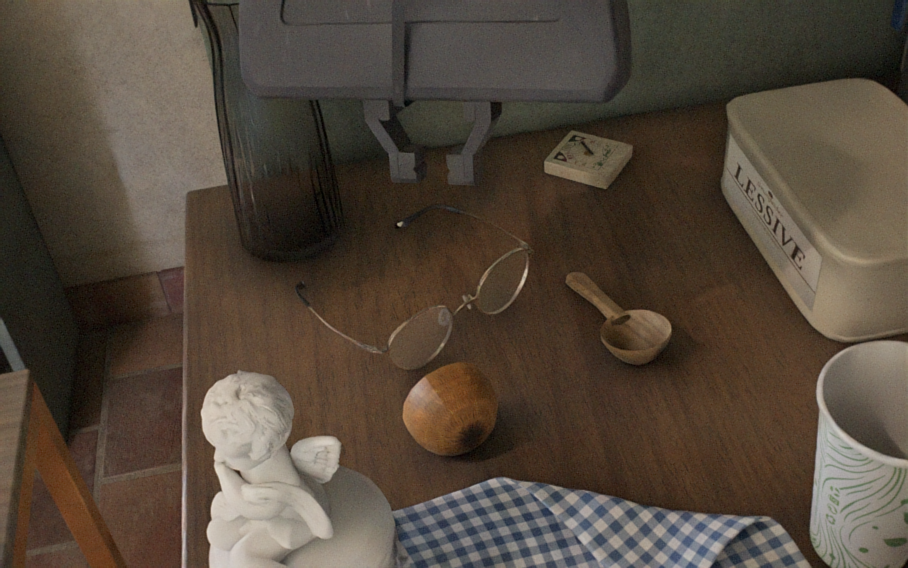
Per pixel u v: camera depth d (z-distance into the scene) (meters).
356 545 0.463
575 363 0.660
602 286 0.714
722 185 0.784
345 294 0.728
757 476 0.581
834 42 0.875
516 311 0.701
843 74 0.898
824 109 0.737
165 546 1.668
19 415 0.822
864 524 0.489
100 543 0.986
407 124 0.848
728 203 0.771
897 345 0.500
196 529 0.582
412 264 0.747
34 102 1.764
